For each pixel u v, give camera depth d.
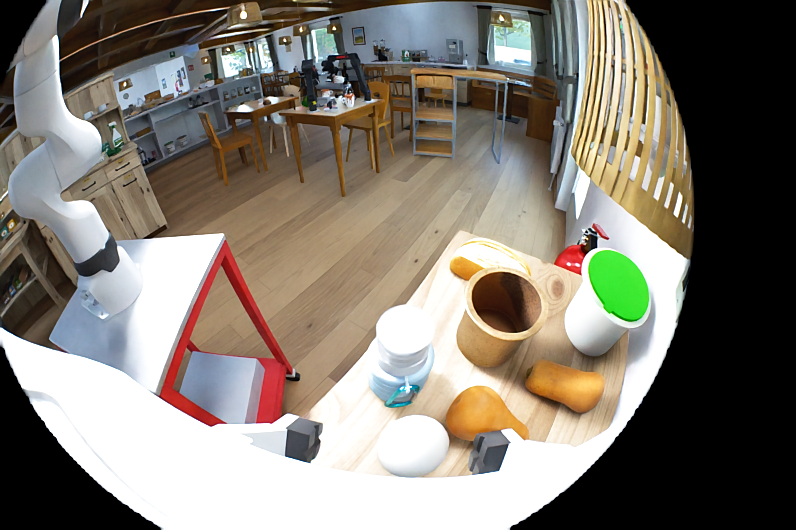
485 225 1.858
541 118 3.095
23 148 1.136
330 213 2.239
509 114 4.100
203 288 0.520
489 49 4.478
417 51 5.390
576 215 1.369
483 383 0.267
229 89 5.059
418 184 2.473
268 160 3.440
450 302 0.388
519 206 1.989
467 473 0.171
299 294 1.561
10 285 0.922
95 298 0.408
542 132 3.185
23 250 1.032
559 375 0.201
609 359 0.206
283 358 0.968
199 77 7.287
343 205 2.317
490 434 0.063
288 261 1.813
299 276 1.685
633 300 0.178
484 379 0.271
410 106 3.275
